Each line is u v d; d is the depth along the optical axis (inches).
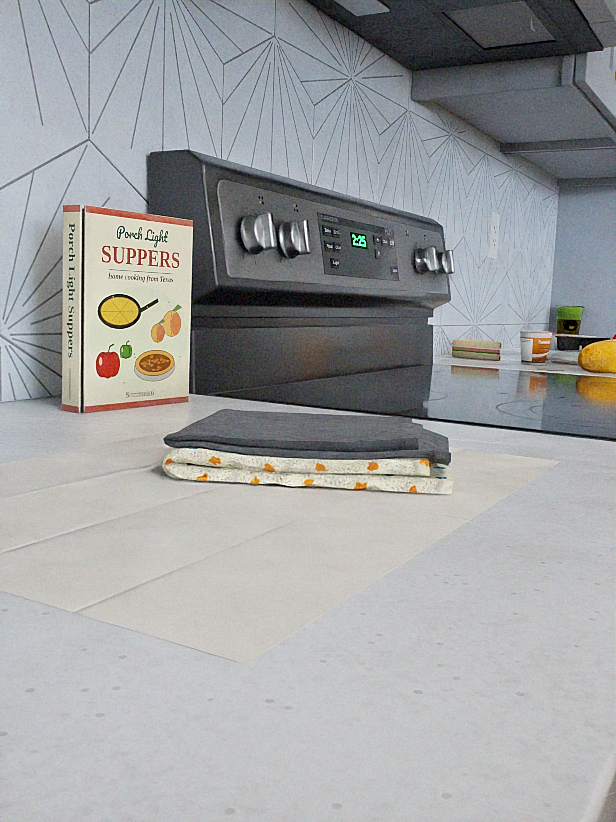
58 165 33.49
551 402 39.79
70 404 30.22
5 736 8.25
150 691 9.31
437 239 60.40
